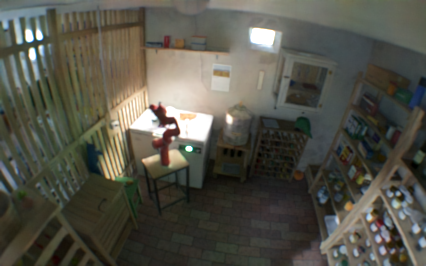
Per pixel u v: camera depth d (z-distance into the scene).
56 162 1.266
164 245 1.827
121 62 2.063
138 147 2.413
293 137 2.748
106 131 1.982
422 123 0.865
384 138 1.270
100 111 1.834
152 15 2.274
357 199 1.483
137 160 2.534
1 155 0.799
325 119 2.527
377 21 0.565
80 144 1.549
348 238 1.443
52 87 1.187
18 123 0.960
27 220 0.726
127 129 2.439
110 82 1.929
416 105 0.995
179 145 2.263
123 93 2.249
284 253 1.797
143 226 1.999
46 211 0.814
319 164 2.893
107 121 1.915
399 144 1.067
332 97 2.362
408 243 0.743
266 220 2.199
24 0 0.475
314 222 2.147
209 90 2.635
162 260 1.672
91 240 1.167
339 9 0.589
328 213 2.151
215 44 2.334
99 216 1.259
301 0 0.621
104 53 1.735
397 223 0.893
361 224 1.574
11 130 0.888
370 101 1.628
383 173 1.194
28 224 0.709
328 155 2.238
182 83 2.660
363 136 1.781
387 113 1.653
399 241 0.933
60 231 0.869
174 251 1.780
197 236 1.969
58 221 0.894
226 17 2.163
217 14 2.158
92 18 1.450
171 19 2.264
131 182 2.020
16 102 0.894
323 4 0.579
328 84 1.915
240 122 2.353
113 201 1.461
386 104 1.677
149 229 1.976
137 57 2.395
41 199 0.870
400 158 1.035
